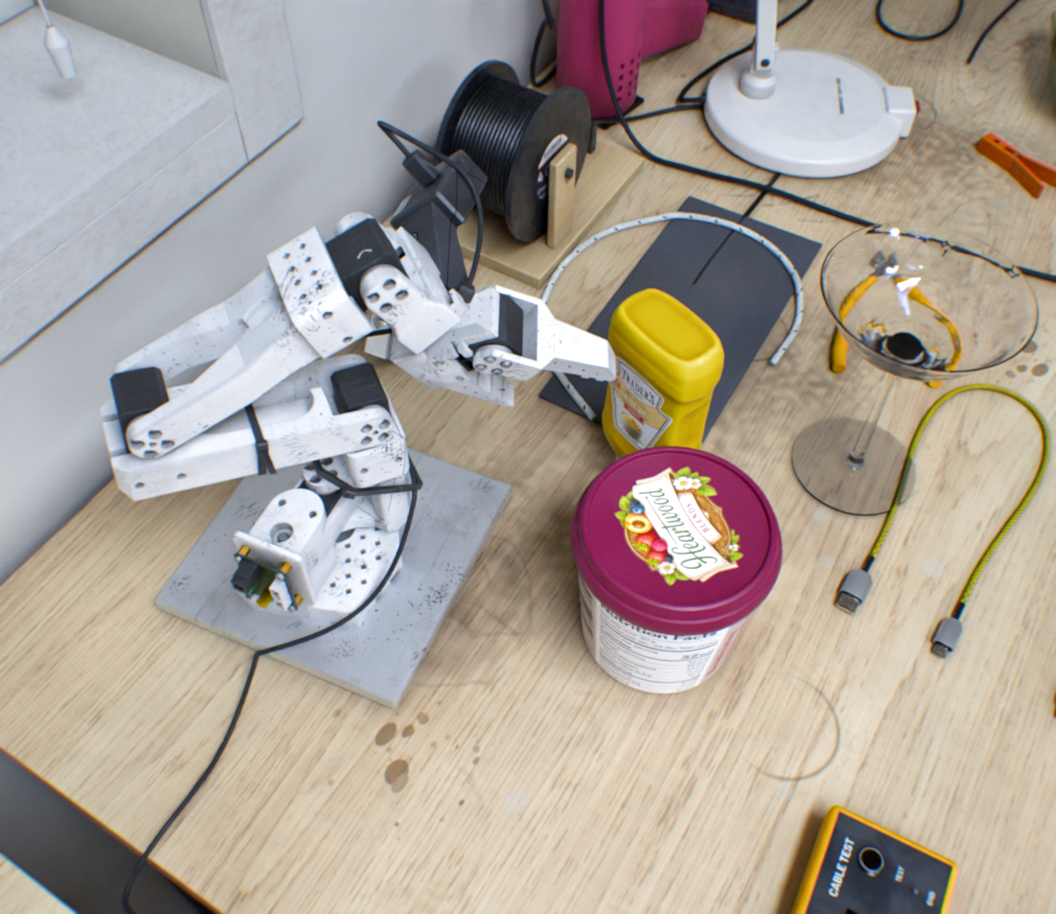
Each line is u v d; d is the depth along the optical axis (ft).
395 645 2.025
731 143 2.989
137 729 1.961
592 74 2.977
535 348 1.822
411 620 2.058
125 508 2.269
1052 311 2.635
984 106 3.172
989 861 1.813
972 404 2.448
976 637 2.077
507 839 1.836
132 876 1.804
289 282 1.591
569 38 2.931
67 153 1.974
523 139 2.404
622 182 2.890
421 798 1.881
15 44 2.202
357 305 1.617
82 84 2.112
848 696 2.000
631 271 2.727
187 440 1.648
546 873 1.801
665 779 1.902
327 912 1.763
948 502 2.277
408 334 1.666
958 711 1.981
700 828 1.848
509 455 2.357
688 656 1.840
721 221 2.805
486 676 2.026
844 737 1.950
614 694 2.003
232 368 1.596
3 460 2.056
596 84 3.001
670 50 3.361
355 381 1.840
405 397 2.463
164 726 1.965
